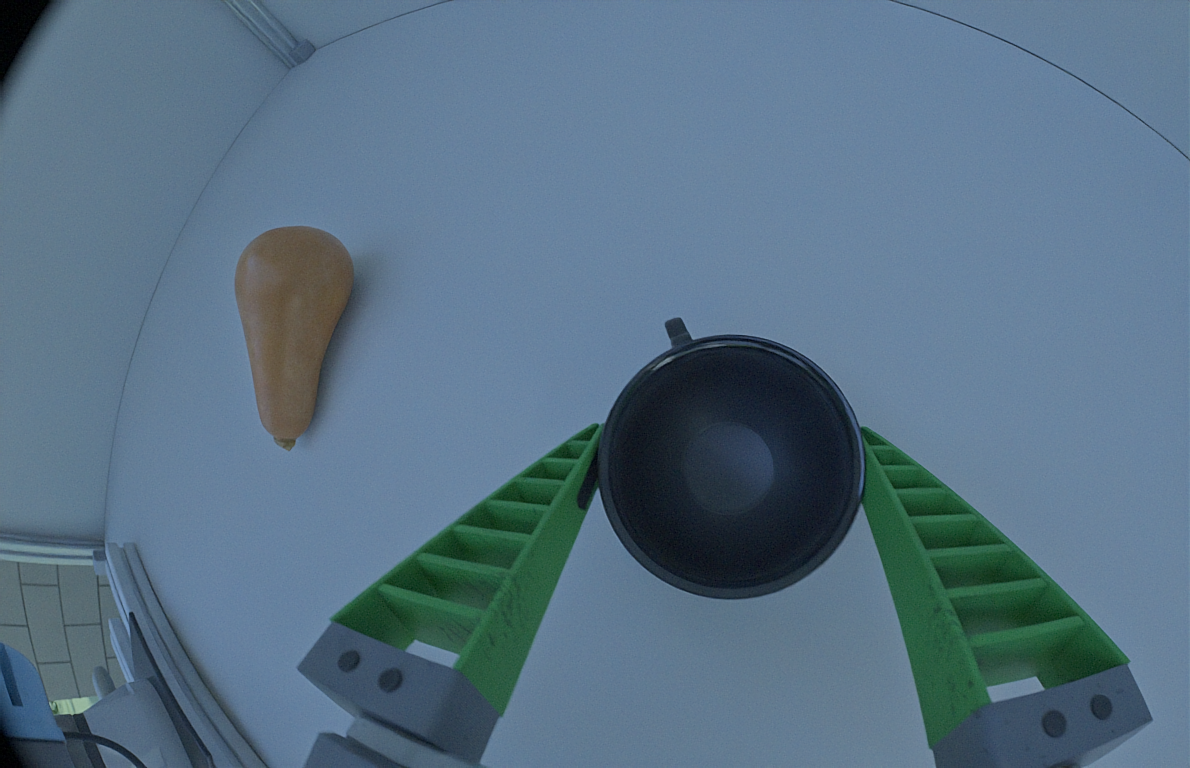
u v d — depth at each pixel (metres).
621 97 0.191
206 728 0.133
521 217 0.183
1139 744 0.073
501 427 0.161
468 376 0.169
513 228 0.182
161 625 0.176
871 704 0.117
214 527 0.188
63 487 0.185
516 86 0.210
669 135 0.179
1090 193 0.136
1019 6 0.132
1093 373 0.123
